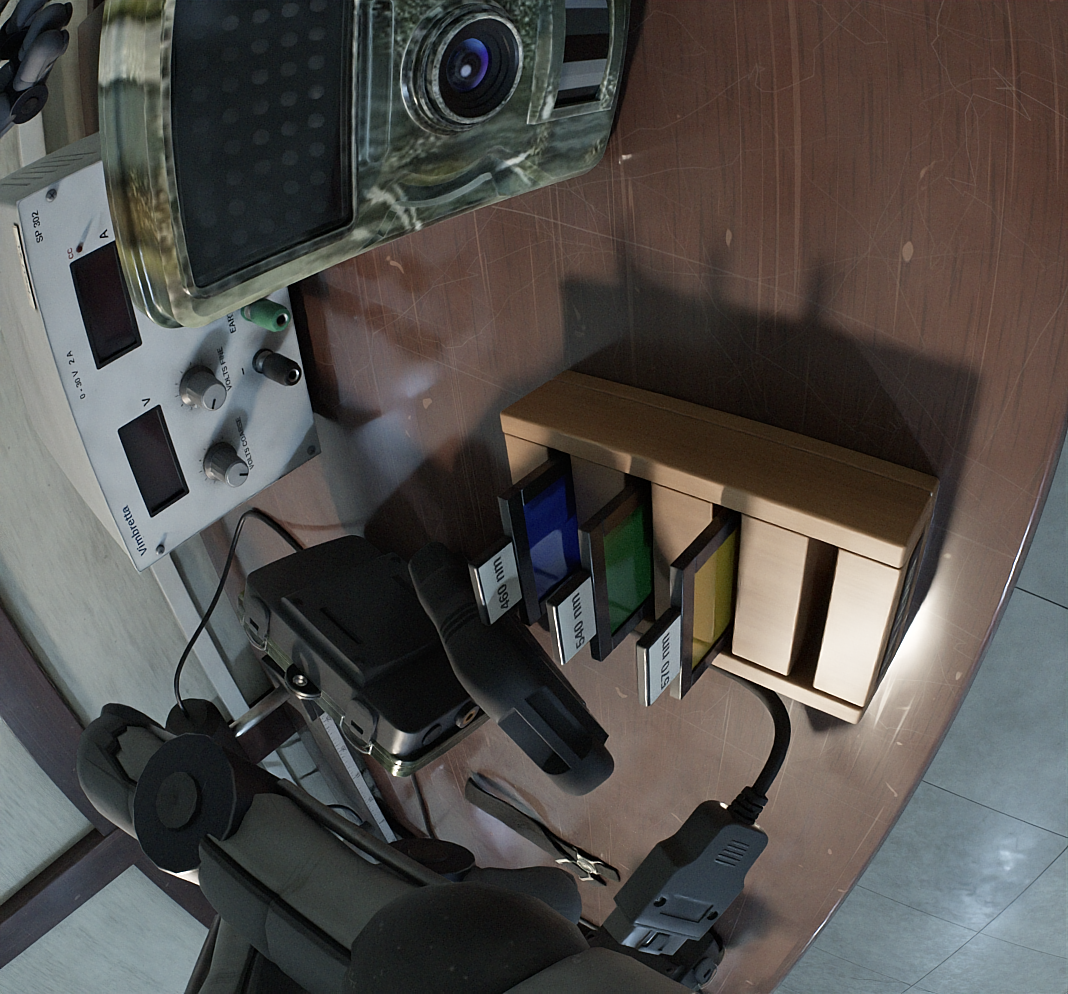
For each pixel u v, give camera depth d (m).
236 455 0.325
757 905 0.373
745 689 0.281
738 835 0.245
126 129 0.094
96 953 0.689
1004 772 1.252
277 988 0.056
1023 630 1.090
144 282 0.116
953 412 0.172
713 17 0.152
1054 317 0.139
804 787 0.289
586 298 0.232
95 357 0.256
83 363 0.252
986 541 0.182
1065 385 0.145
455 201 0.158
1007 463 0.167
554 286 0.237
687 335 0.215
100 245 0.236
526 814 0.506
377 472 0.375
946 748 1.335
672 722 0.325
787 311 0.190
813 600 0.207
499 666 0.213
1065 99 0.107
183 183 0.099
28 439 0.529
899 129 0.141
